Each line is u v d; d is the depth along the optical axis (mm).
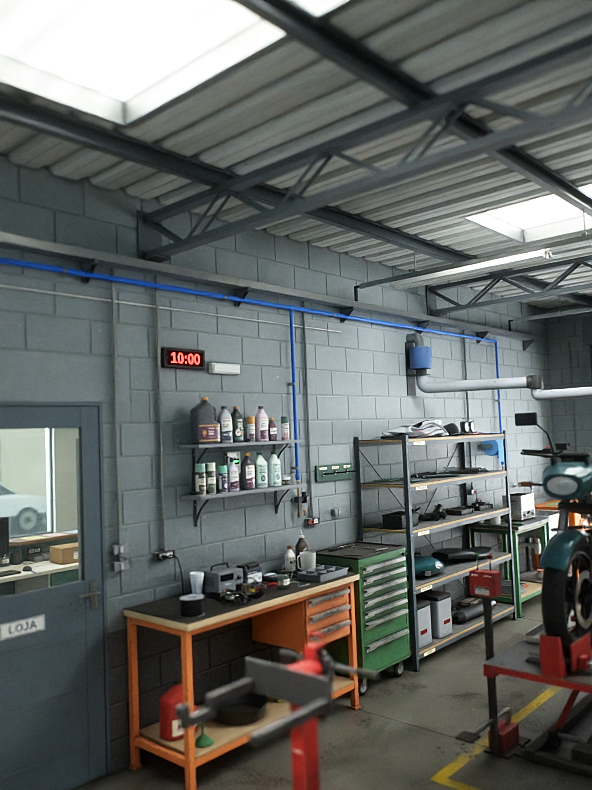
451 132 3303
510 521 6723
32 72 2960
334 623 4592
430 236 5427
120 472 4079
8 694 3502
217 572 4256
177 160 3718
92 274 3965
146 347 4280
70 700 3748
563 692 4820
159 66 3012
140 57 2935
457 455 7067
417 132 3521
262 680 2656
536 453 4388
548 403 8916
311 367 5443
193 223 4634
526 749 3887
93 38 2784
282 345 5209
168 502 4324
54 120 3187
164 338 4389
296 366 5311
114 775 3879
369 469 5923
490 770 3766
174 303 4468
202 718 2487
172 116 3240
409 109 3033
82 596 3777
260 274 5083
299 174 4025
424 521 5937
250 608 3964
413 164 3014
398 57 2806
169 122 3300
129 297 4212
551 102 3251
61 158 3751
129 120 3273
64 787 3689
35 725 3595
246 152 3684
